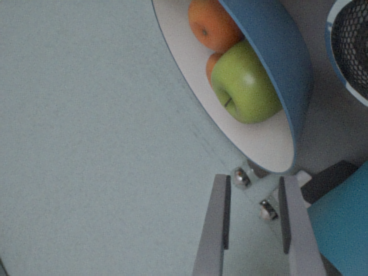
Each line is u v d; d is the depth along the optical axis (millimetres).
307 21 241
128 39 581
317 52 252
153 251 486
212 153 521
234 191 505
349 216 168
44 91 561
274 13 235
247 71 258
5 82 568
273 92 260
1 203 513
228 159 518
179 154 523
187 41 393
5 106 556
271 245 482
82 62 572
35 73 570
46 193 515
